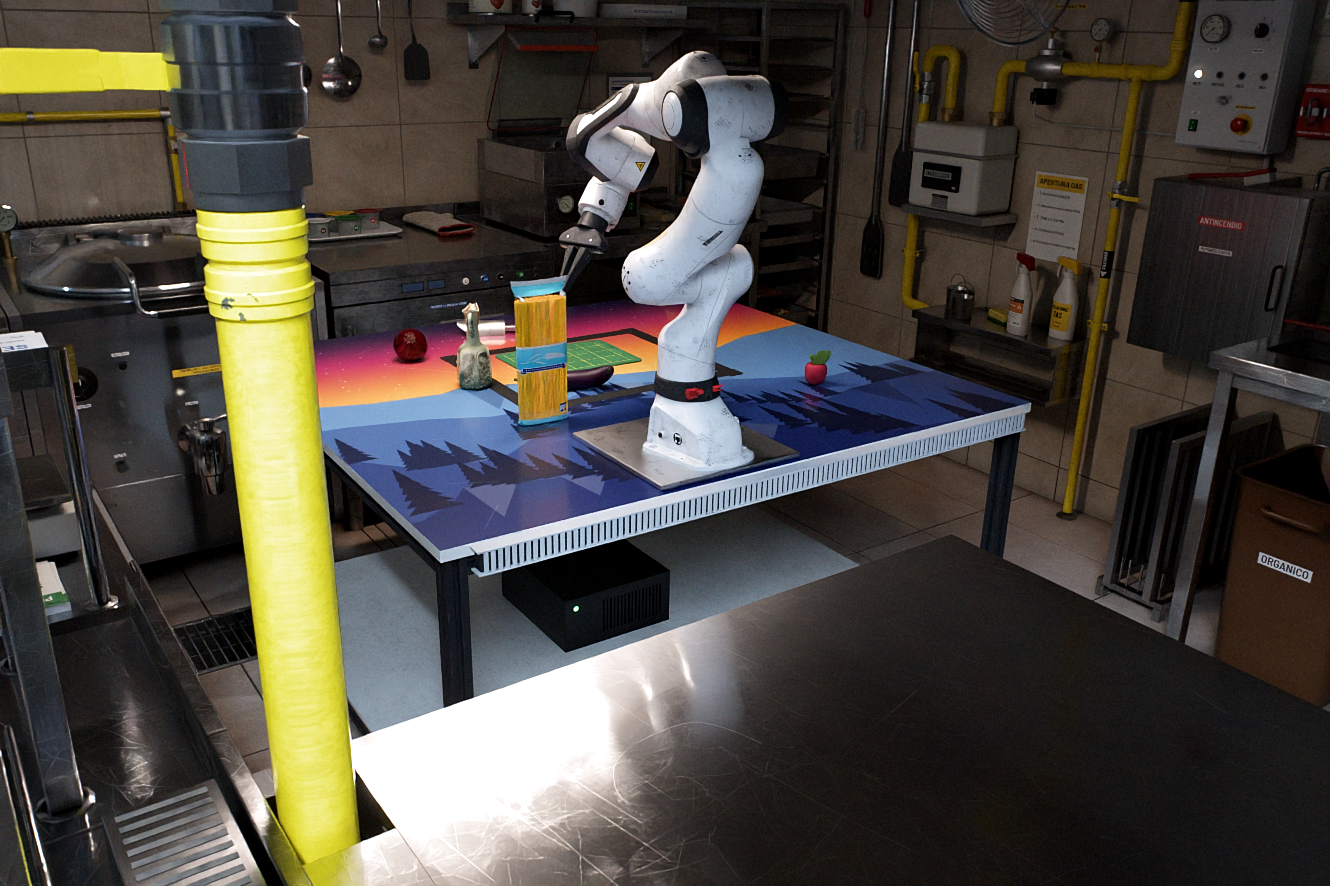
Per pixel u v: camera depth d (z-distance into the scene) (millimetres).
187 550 3201
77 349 2875
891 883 985
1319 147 3095
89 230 3508
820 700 1251
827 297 4850
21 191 3473
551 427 2261
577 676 1287
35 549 1554
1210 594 3409
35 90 820
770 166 4409
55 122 3469
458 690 1839
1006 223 3933
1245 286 3131
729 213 1840
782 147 4716
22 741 1153
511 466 2059
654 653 1337
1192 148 3391
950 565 1572
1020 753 1166
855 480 4215
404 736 1173
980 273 4141
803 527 3810
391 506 1884
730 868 999
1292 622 2811
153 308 2951
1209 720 1228
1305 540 2735
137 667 1288
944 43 4079
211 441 2954
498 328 2911
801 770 1132
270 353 858
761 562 3044
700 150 1781
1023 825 1060
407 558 3027
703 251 1916
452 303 3558
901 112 4308
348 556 3541
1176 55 3283
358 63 3947
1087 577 3500
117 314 2905
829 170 4553
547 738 1175
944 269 4279
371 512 3860
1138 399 3701
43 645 991
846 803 1085
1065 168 3764
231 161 794
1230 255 3149
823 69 4445
